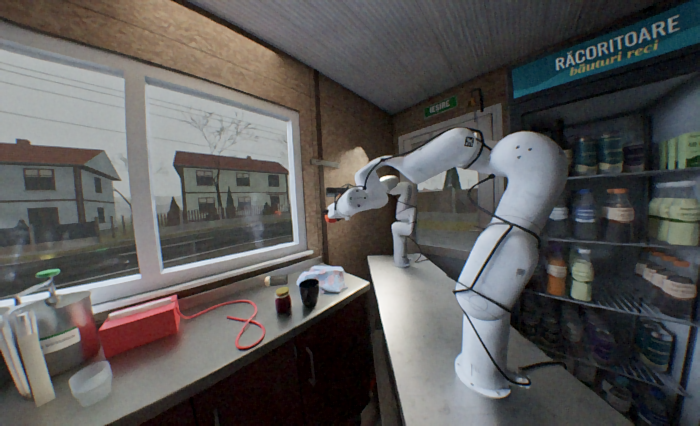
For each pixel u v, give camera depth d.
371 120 1.627
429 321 0.622
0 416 0.259
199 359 0.431
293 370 0.578
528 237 0.274
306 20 0.823
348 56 1.068
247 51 0.859
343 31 0.896
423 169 0.412
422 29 0.897
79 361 0.383
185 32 0.677
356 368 0.817
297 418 0.585
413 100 1.607
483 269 0.300
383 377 1.038
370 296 1.422
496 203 1.277
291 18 0.807
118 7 0.529
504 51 1.038
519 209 0.313
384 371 1.078
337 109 1.317
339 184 1.336
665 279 0.494
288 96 1.030
